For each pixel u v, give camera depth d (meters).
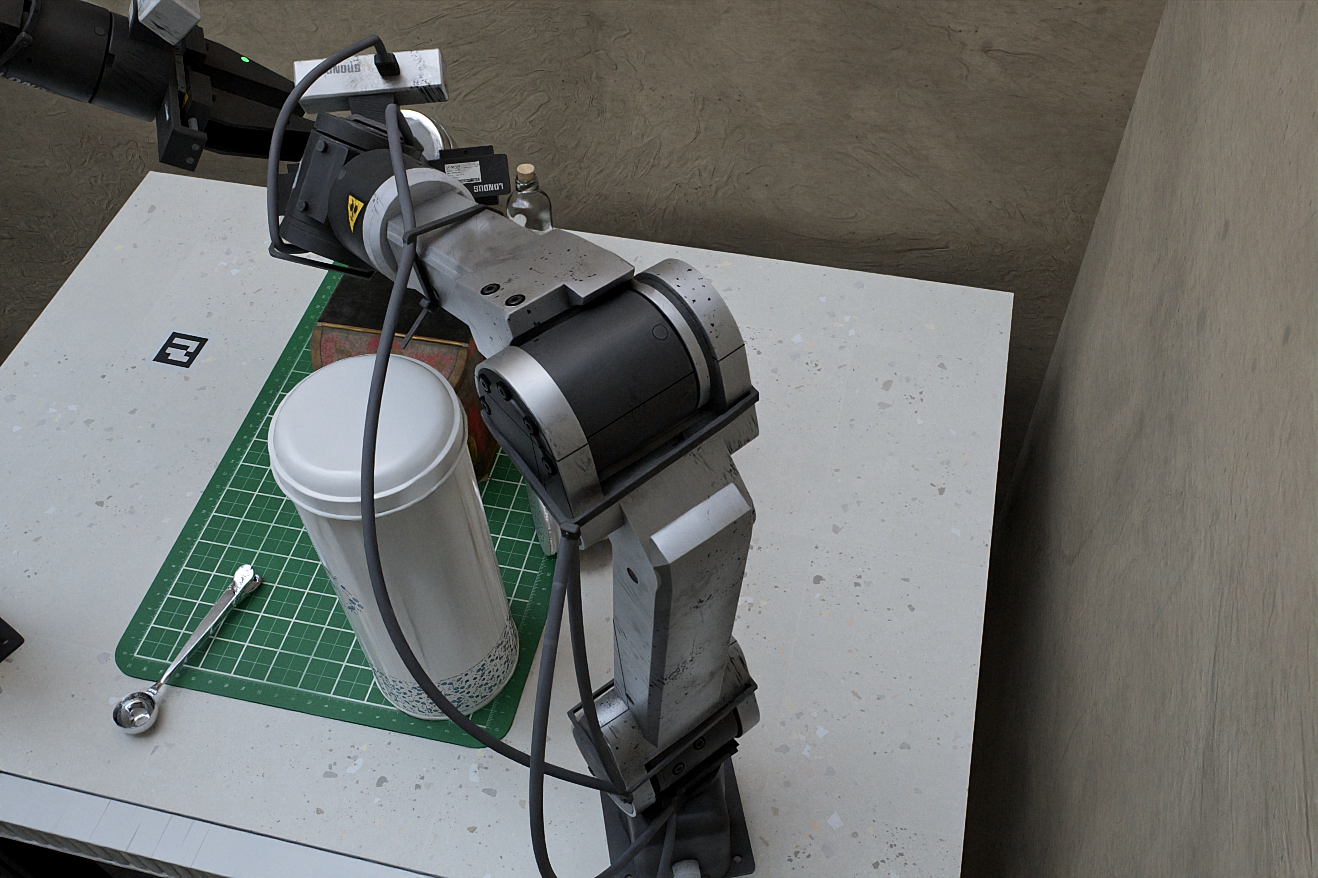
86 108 1.224
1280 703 0.423
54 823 0.808
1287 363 0.477
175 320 1.090
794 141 1.050
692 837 0.705
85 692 0.864
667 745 0.659
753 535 0.927
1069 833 0.730
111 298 1.110
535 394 0.445
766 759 0.816
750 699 0.687
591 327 0.465
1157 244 0.764
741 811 0.790
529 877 0.772
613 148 1.103
